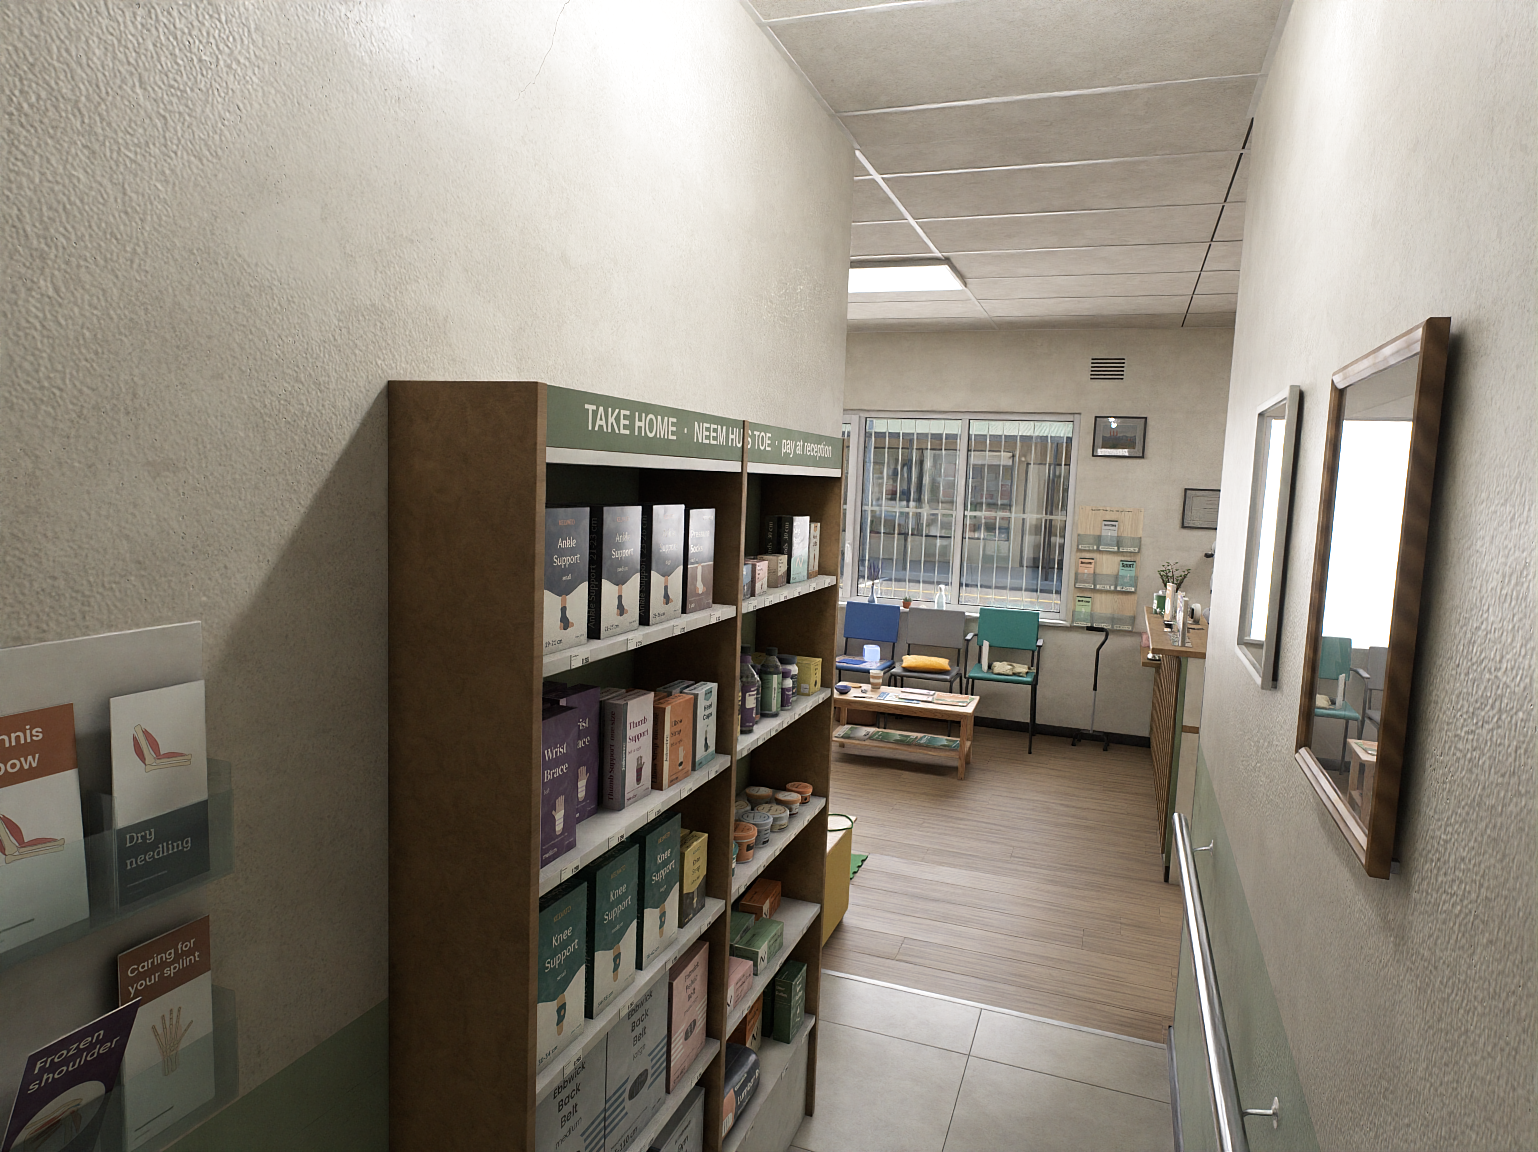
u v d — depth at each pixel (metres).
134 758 0.946
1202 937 1.852
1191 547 6.463
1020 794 5.535
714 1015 1.959
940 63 2.509
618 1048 1.576
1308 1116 1.182
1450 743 0.796
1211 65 2.454
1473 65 0.872
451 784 1.280
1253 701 1.899
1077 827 5.034
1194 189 3.461
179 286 0.980
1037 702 6.899
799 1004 2.546
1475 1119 0.687
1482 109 0.839
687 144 2.027
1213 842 2.374
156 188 0.950
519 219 1.503
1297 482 1.602
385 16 1.213
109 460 0.926
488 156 1.422
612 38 1.719
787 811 2.333
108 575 0.933
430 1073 1.335
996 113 2.831
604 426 1.349
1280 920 1.455
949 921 3.893
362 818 1.279
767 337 2.548
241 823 1.099
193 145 0.983
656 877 1.661
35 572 0.870
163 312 0.966
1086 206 3.724
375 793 1.298
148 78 0.934
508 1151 1.299
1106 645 6.703
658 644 1.932
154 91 0.941
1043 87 2.632
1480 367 0.794
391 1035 1.354
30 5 0.832
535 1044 1.290
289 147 1.093
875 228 4.180
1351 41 1.438
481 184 1.411
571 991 1.413
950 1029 3.123
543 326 1.585
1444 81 0.956
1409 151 1.066
